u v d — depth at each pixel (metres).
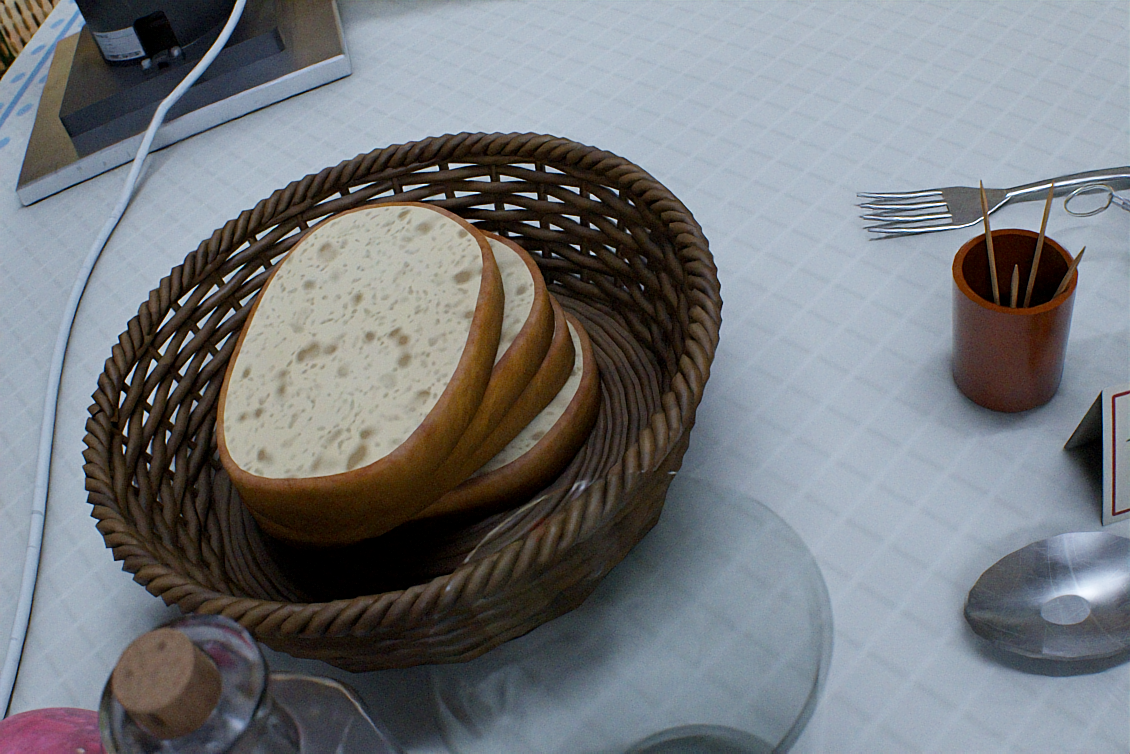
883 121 0.471
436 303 0.339
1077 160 0.428
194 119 0.591
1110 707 0.274
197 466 0.391
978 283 0.351
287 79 0.592
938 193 0.430
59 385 0.470
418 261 0.356
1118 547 0.300
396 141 0.543
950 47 0.502
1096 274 0.383
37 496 0.414
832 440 0.359
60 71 0.687
